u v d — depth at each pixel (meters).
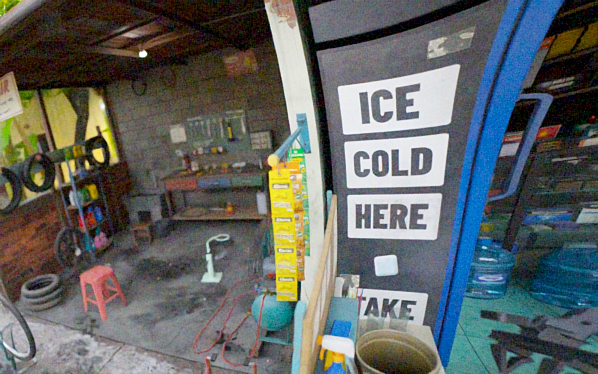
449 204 1.102
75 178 4.672
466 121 0.991
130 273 4.348
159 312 3.343
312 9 1.164
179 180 4.880
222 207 5.023
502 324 1.799
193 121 4.984
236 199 5.049
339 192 1.414
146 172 5.956
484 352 1.661
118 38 3.259
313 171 1.402
